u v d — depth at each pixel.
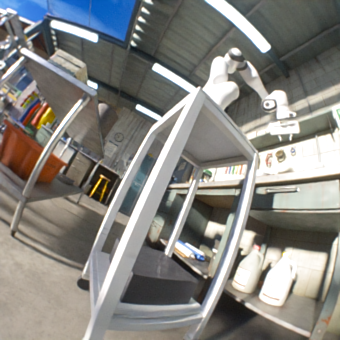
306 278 0.572
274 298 0.426
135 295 0.260
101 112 1.409
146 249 0.516
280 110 0.703
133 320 0.201
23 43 0.813
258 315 0.543
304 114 1.254
